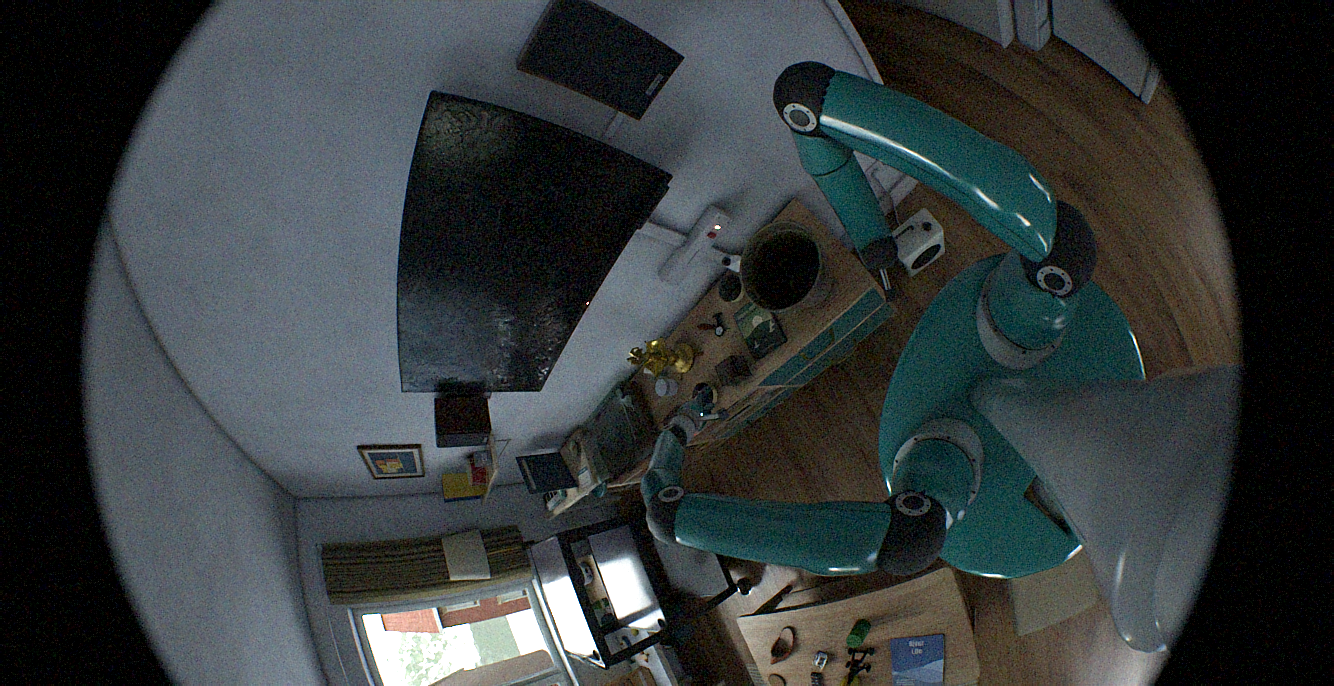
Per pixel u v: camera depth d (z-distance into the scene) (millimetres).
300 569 963
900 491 348
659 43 325
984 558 297
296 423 794
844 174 326
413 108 362
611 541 1642
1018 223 163
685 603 2106
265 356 519
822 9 388
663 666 1625
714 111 622
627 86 376
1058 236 136
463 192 516
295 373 644
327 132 283
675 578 1923
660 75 373
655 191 708
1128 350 125
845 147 294
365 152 371
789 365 1057
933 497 284
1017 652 459
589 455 1805
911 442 402
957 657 504
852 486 1313
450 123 388
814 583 1389
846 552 293
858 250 448
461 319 791
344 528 1365
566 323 995
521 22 319
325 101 232
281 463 896
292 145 244
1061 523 215
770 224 778
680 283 1078
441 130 390
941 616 610
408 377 866
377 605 1224
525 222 645
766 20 420
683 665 2078
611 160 598
